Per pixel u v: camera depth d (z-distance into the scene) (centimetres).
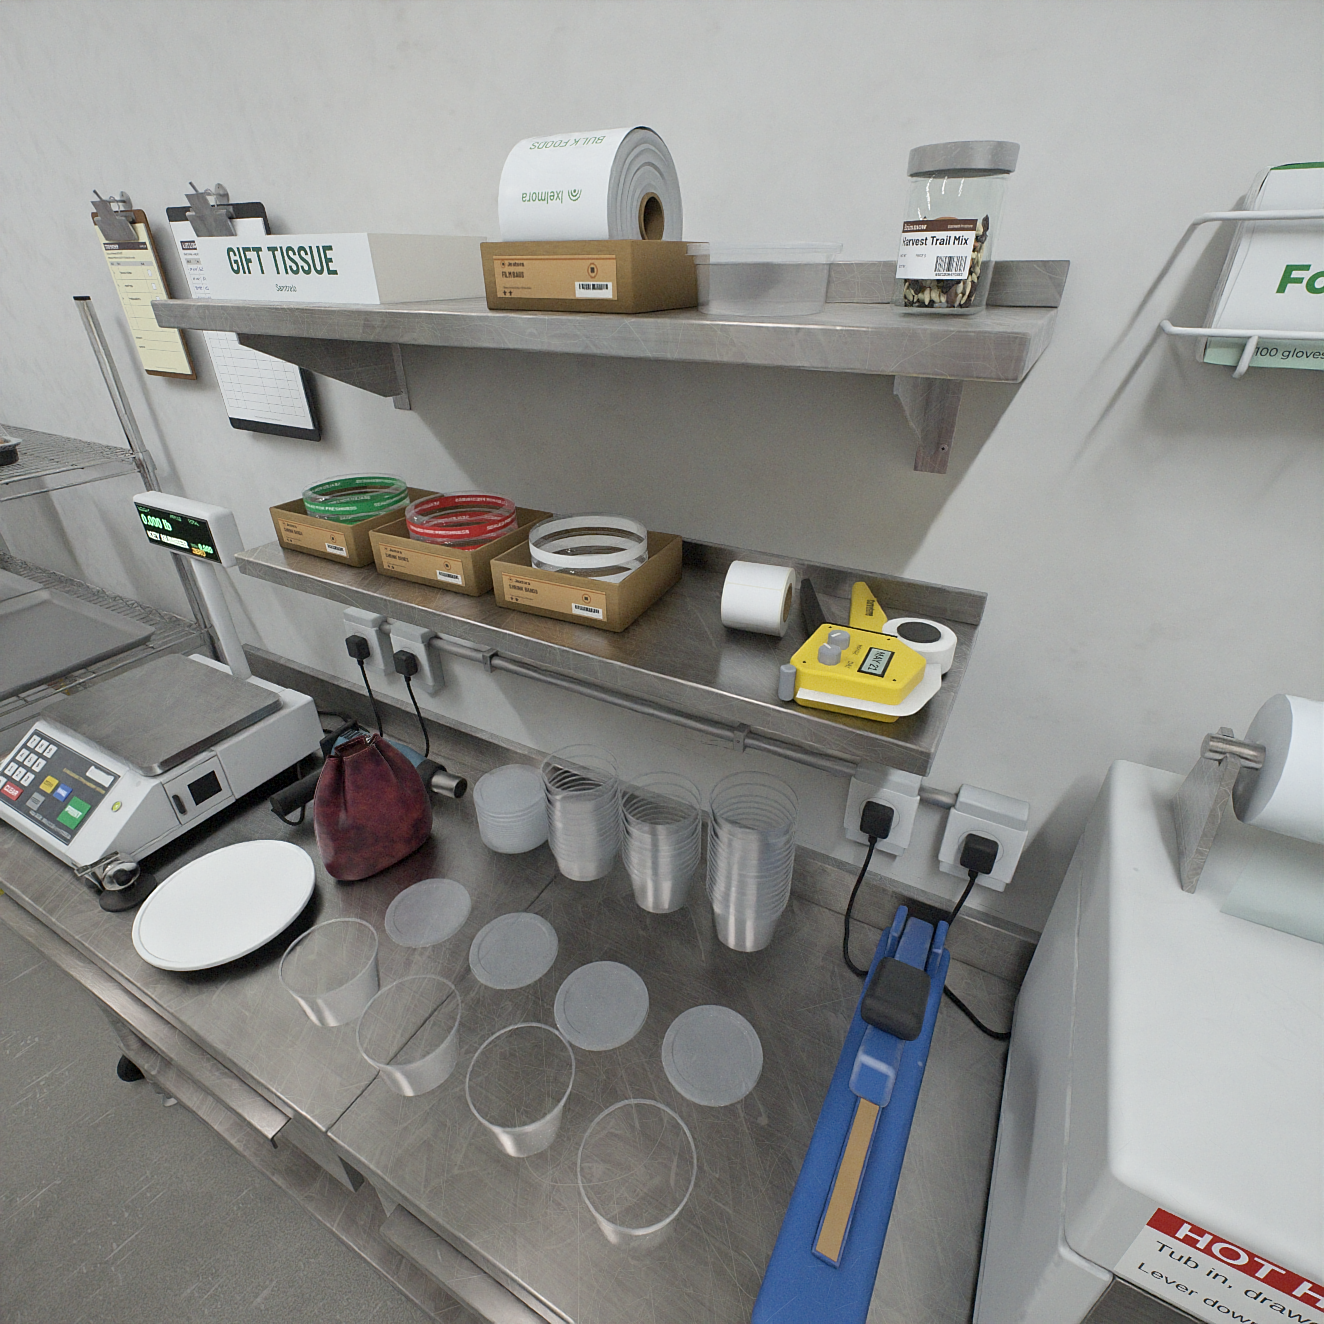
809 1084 80.0
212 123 95.6
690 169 69.0
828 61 59.9
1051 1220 45.4
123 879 100.7
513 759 123.1
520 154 55.4
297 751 128.2
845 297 66.3
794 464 77.1
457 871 108.2
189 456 134.3
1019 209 58.1
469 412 96.1
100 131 106.8
